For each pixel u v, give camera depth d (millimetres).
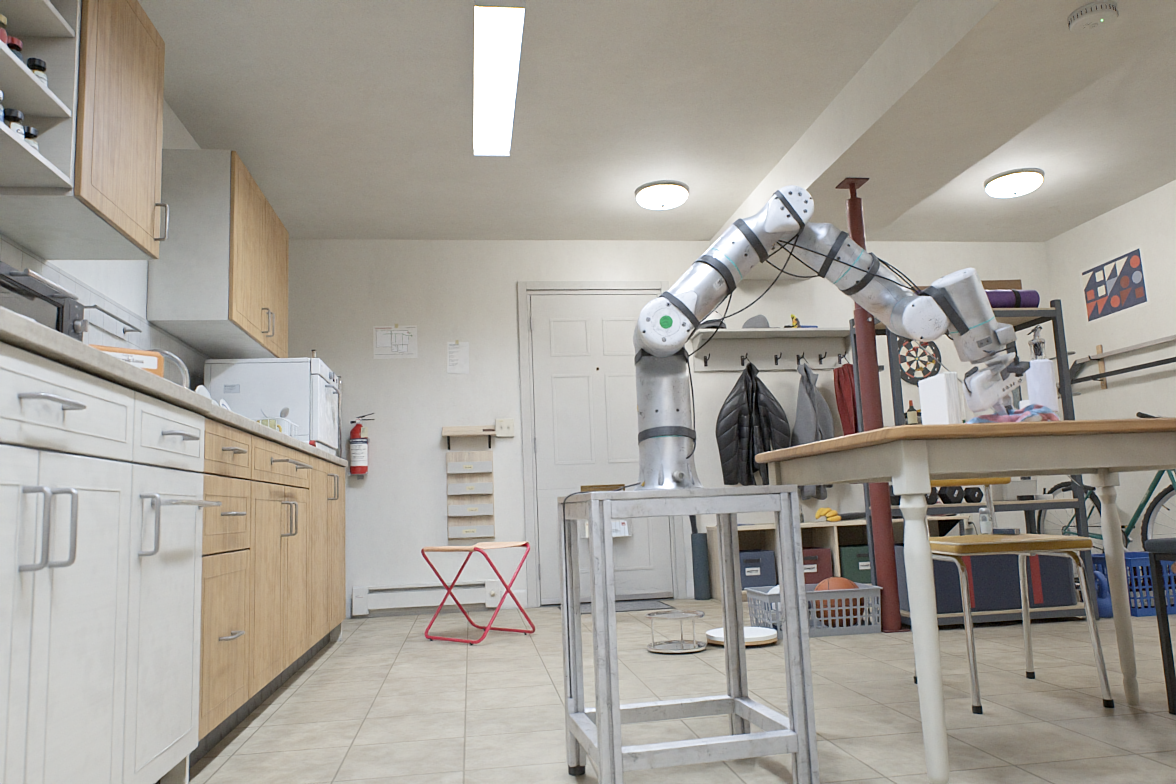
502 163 4360
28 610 1191
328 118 3792
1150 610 3905
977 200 5210
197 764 2131
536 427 5443
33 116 2033
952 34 2880
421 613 5173
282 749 2238
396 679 3134
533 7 3020
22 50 2051
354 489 5232
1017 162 4633
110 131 2223
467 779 1920
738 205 5122
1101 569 4241
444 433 5228
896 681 2748
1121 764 1835
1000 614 3772
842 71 3565
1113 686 2554
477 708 2614
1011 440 1643
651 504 1688
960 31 2834
